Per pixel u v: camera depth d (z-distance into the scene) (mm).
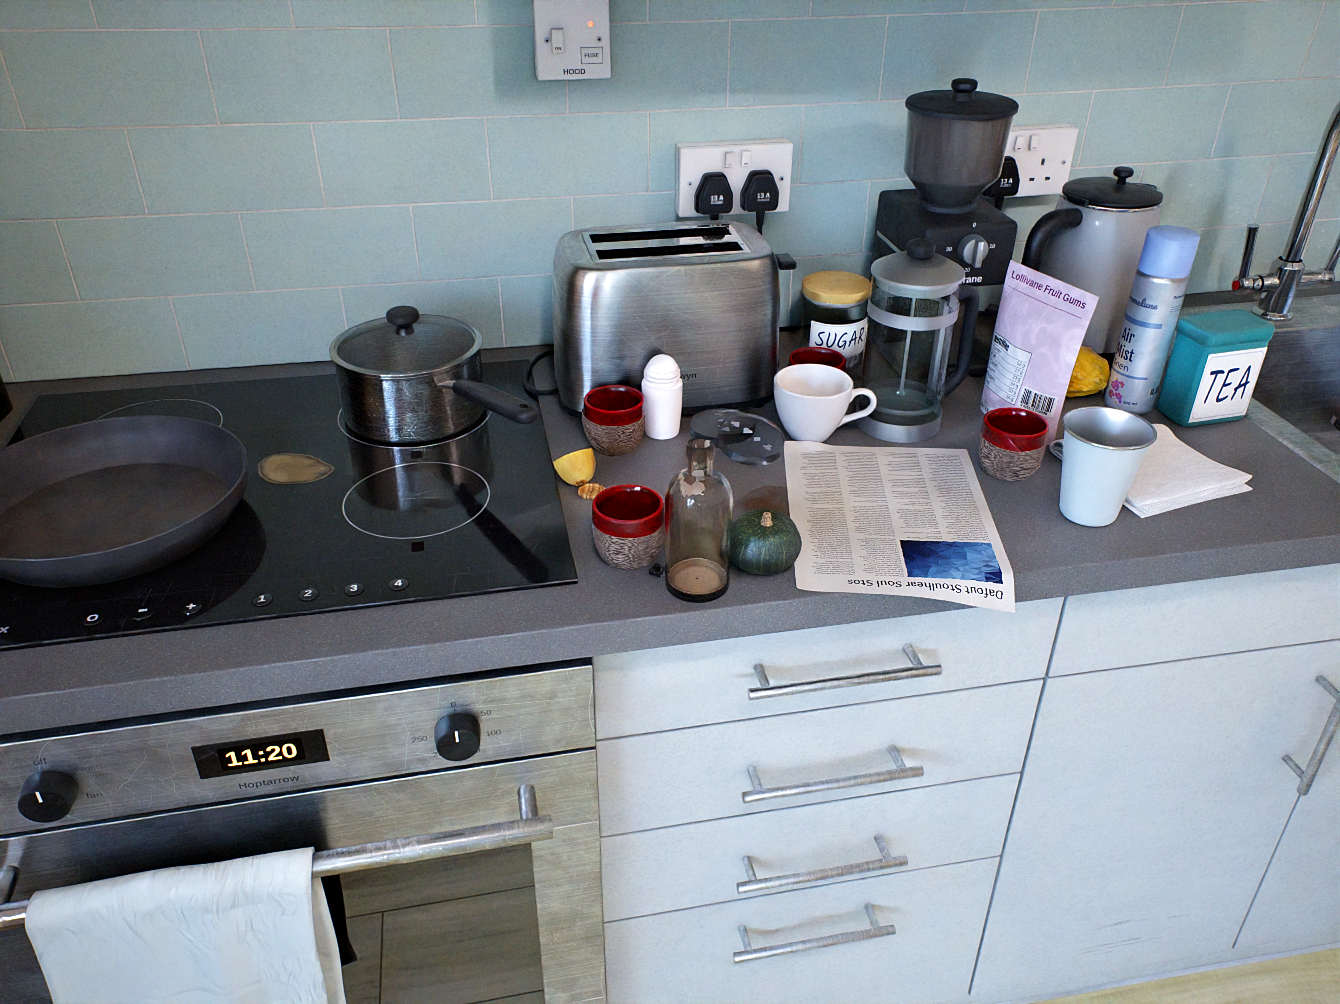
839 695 1144
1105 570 1070
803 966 1388
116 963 984
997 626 1137
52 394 1332
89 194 1272
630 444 1223
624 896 1245
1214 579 1165
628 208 1407
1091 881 1416
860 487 1176
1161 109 1488
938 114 1245
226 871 966
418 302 1417
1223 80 1484
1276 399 1595
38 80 1203
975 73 1408
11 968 1047
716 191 1359
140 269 1327
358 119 1286
